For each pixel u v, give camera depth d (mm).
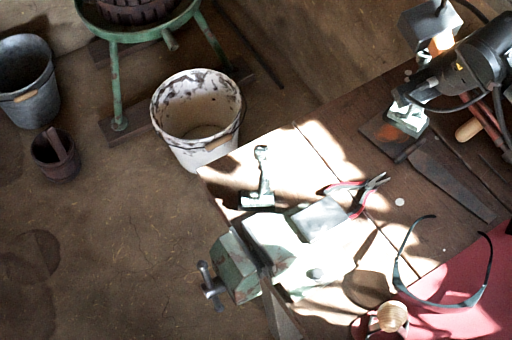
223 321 1725
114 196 2036
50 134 1892
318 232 967
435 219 1062
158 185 2070
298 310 950
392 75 1301
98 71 2437
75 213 1984
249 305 1763
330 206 1000
